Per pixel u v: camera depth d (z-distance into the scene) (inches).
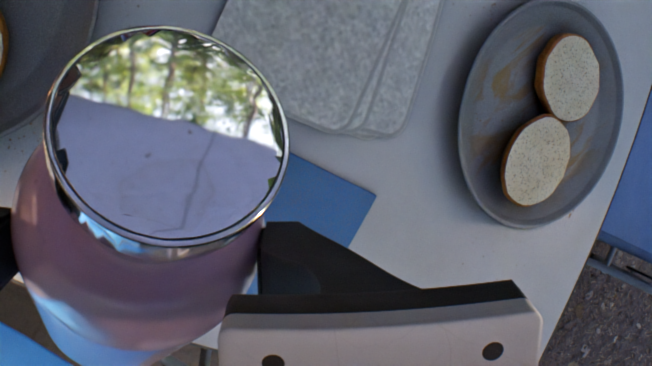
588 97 21.88
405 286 3.63
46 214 4.56
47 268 4.42
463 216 21.10
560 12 22.02
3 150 16.57
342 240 19.38
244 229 3.67
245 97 4.26
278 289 4.39
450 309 2.56
